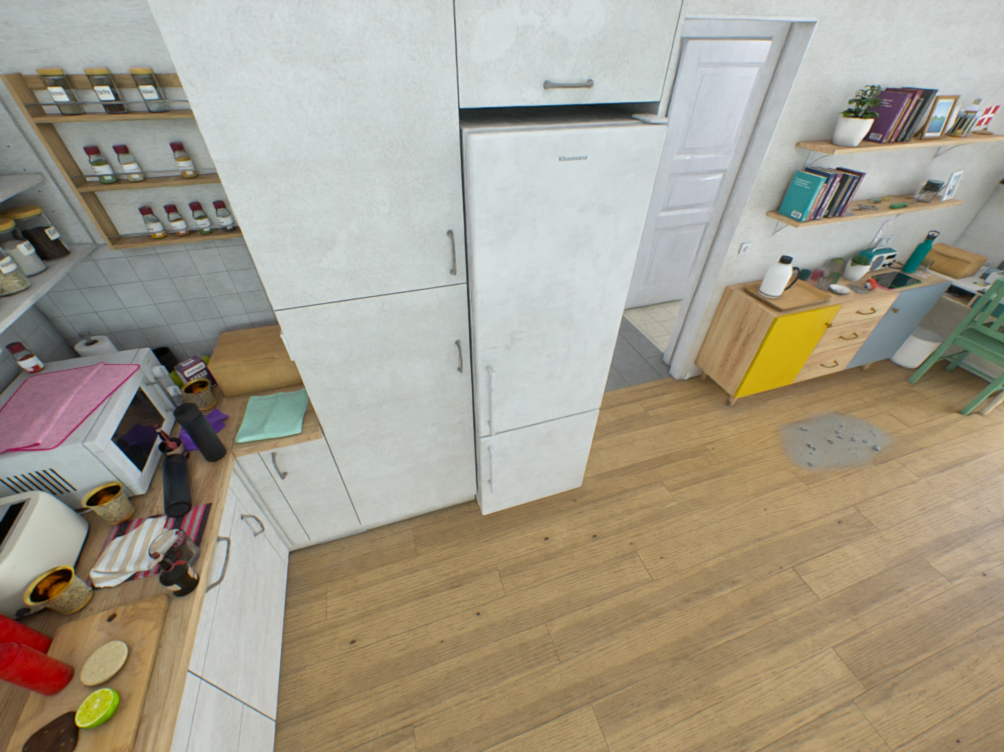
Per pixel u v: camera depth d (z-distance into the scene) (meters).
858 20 1.807
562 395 1.743
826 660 1.698
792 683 1.636
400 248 1.197
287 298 1.182
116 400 1.223
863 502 2.283
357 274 1.204
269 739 1.350
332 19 0.850
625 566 1.996
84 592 1.009
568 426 1.898
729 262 2.489
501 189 1.112
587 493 2.315
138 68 1.155
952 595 1.901
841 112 1.986
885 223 2.522
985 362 3.111
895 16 1.850
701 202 3.404
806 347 2.602
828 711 1.569
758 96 2.111
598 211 1.249
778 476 2.415
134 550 1.115
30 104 1.124
